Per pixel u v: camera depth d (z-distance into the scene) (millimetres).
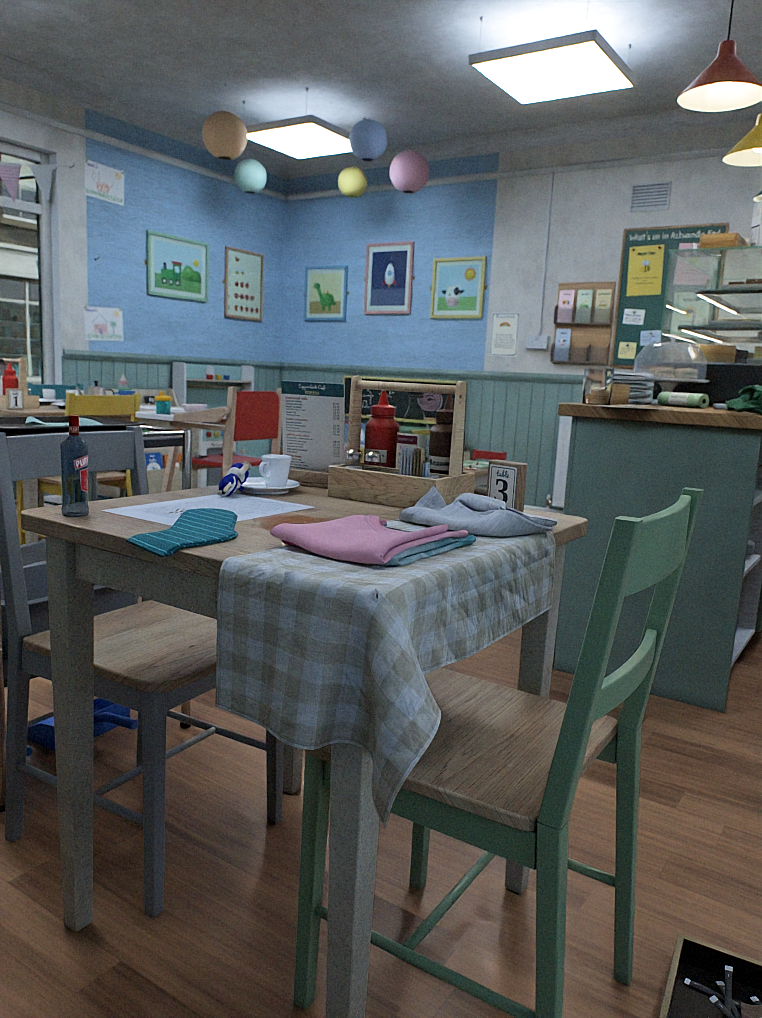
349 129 5279
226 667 992
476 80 4301
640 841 1722
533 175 5215
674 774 2028
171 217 5464
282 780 1718
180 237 5528
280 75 4369
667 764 2080
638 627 2545
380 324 6028
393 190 5822
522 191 5271
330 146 5016
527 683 1449
